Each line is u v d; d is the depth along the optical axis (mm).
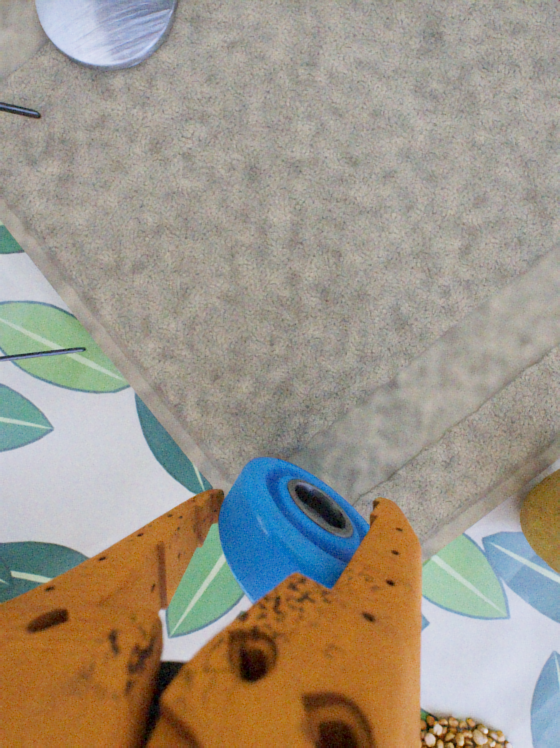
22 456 137
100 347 131
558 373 127
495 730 131
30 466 137
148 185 130
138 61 130
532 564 131
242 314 129
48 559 137
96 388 136
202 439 130
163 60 130
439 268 128
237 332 129
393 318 128
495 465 128
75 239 131
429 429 128
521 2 128
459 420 128
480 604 132
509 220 128
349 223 128
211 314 130
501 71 128
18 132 132
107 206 131
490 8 128
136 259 130
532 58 127
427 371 128
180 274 130
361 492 129
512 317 128
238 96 129
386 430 128
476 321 128
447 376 128
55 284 131
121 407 136
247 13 130
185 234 130
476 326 128
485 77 128
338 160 128
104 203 131
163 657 136
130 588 54
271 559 68
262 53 129
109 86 131
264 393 129
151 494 136
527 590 131
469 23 128
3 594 137
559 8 127
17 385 137
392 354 128
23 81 132
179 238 130
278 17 130
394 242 129
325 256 128
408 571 55
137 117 131
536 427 127
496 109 128
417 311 129
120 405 136
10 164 132
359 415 128
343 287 128
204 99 130
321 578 65
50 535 137
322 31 129
